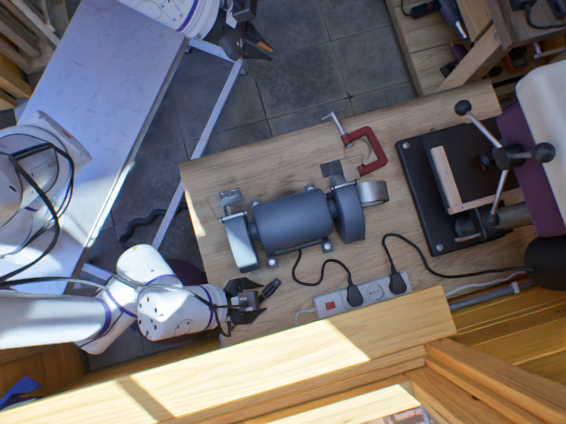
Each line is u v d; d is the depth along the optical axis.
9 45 1.833
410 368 0.685
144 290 0.873
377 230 1.116
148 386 0.692
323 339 0.701
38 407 0.687
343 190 0.907
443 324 0.704
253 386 0.692
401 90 2.006
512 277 1.100
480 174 0.931
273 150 1.144
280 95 2.002
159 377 0.693
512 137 0.698
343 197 0.902
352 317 0.706
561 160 0.575
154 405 0.688
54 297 0.724
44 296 0.699
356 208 0.901
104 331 0.867
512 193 0.899
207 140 1.838
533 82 0.587
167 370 0.695
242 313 1.001
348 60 2.025
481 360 0.541
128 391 0.691
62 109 1.183
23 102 1.989
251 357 0.698
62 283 1.121
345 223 0.909
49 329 0.684
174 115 1.990
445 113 1.157
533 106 0.598
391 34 2.043
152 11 0.749
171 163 1.960
